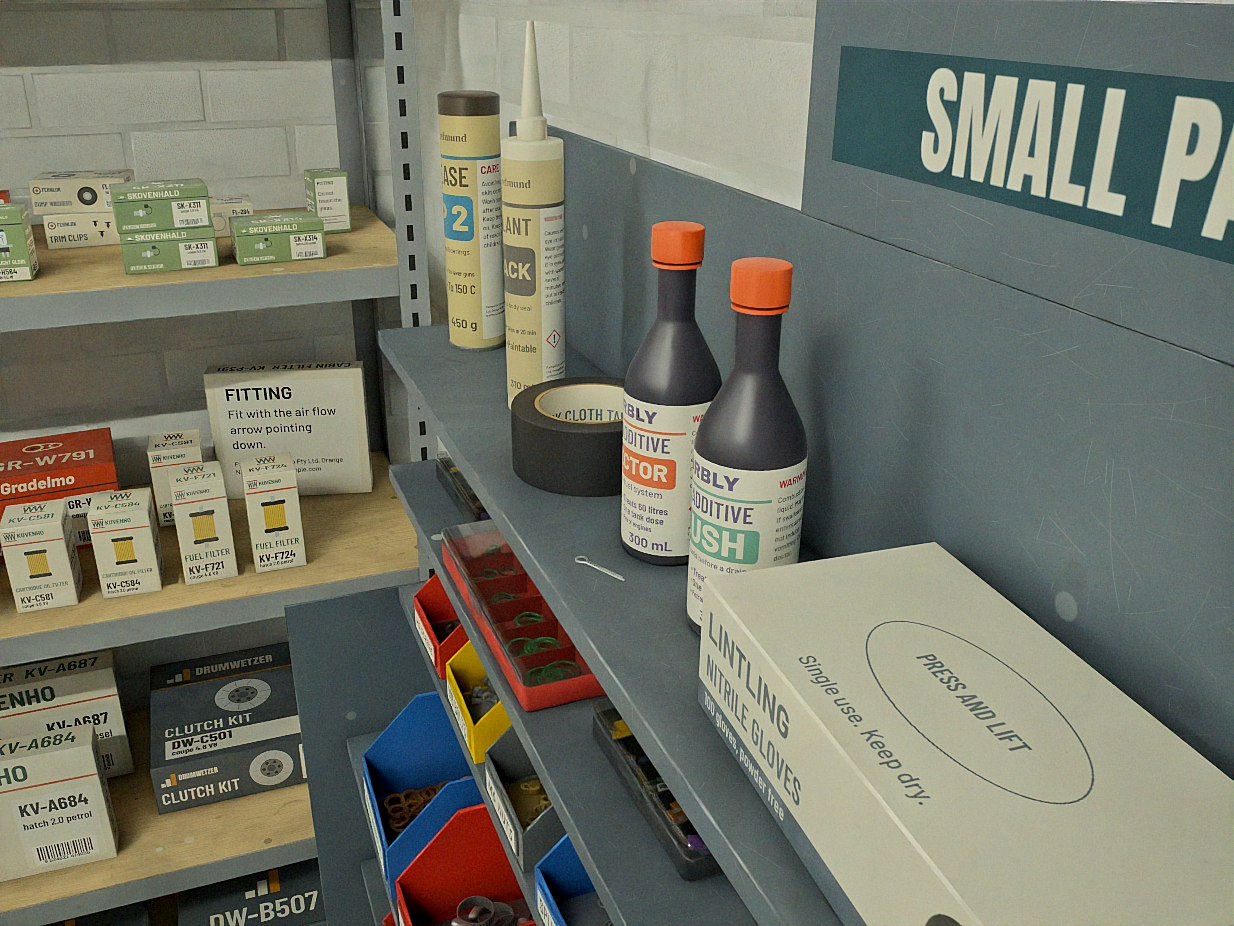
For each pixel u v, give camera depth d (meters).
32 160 1.570
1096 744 0.391
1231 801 0.363
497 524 0.734
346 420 1.720
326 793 1.287
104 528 1.420
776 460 0.530
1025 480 0.491
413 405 1.453
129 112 1.595
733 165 0.727
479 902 0.991
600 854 0.639
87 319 1.262
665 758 0.495
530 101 0.800
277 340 1.805
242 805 1.721
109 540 1.428
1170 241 0.399
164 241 1.317
